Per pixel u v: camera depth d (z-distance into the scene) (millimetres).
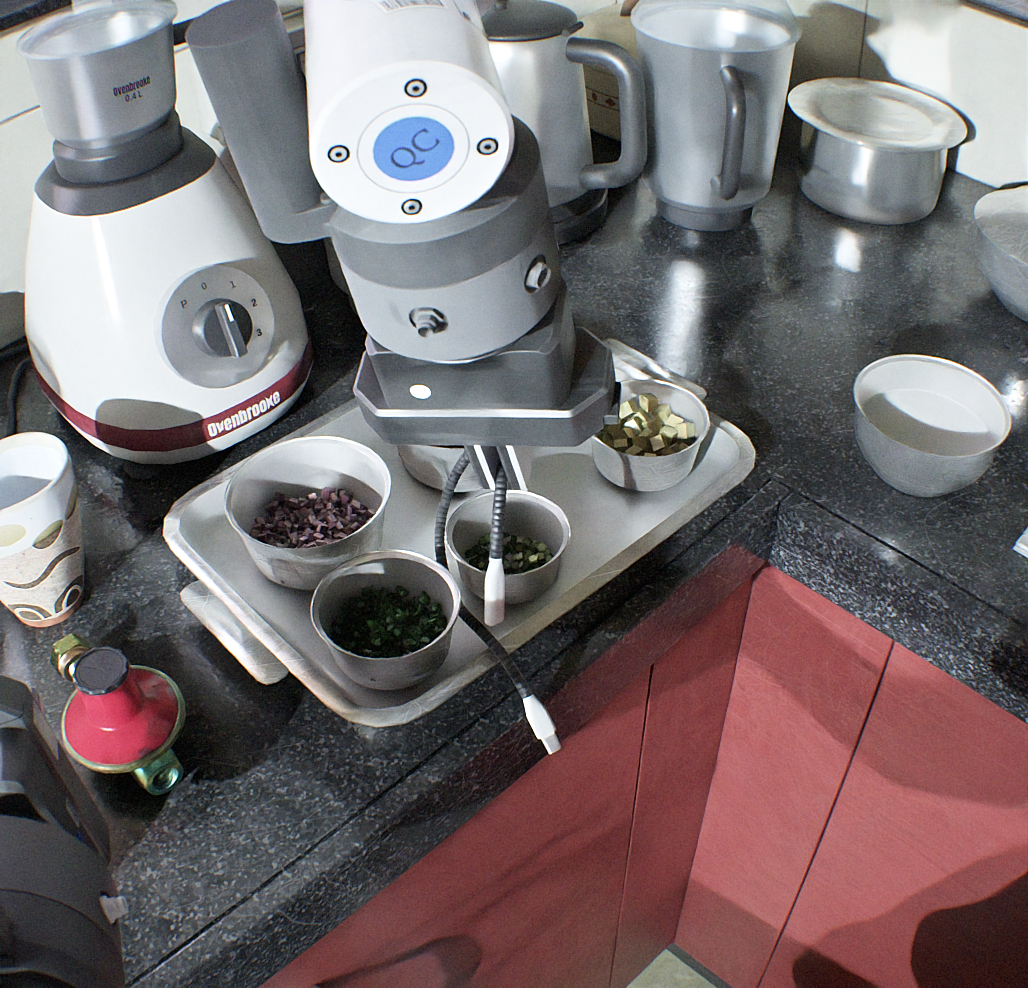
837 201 1041
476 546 721
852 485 770
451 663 662
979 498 758
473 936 807
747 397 845
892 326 916
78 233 706
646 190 1095
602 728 781
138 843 570
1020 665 665
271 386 784
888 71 1137
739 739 974
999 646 672
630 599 698
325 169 347
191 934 531
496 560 577
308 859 566
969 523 740
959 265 994
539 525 718
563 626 683
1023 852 770
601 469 768
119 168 704
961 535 731
